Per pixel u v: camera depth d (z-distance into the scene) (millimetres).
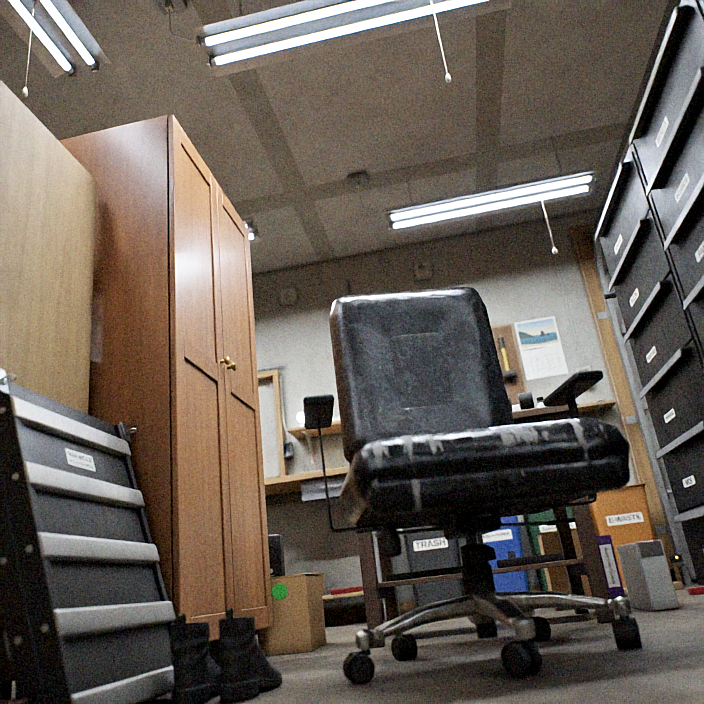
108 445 1616
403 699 1118
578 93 3457
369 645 1391
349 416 1958
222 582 1918
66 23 2295
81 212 1935
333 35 2459
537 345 4353
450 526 1595
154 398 1810
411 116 3485
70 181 1901
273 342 4740
